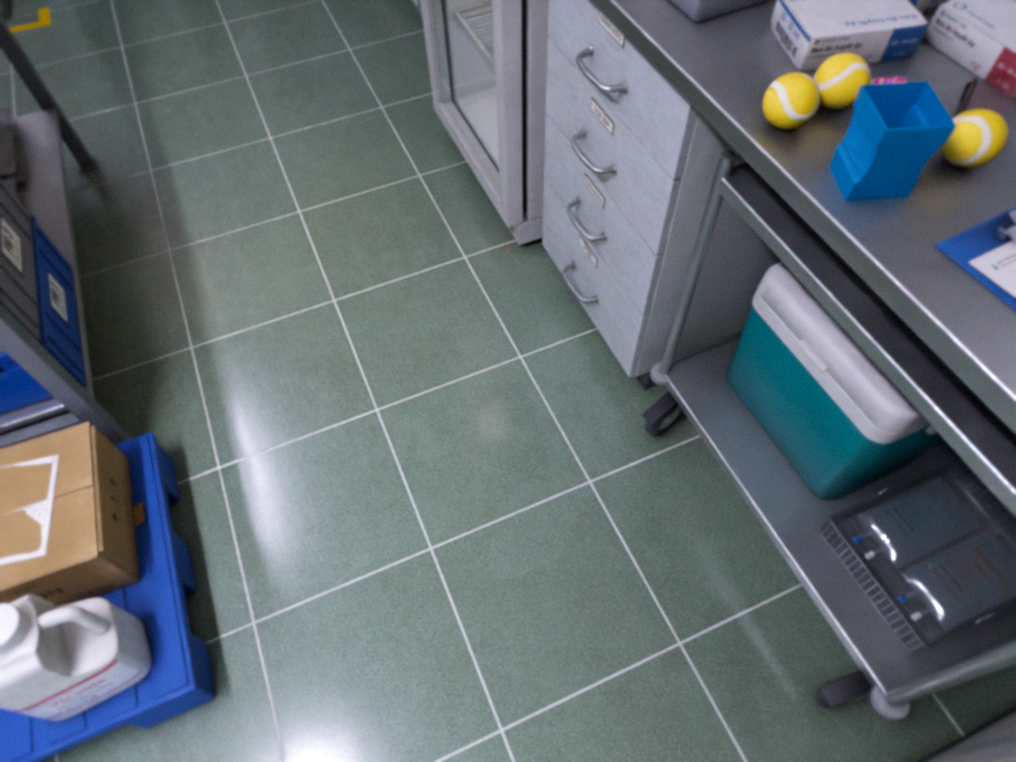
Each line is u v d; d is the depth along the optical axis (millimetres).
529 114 1662
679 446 1666
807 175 857
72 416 1520
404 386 1783
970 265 765
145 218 2154
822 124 911
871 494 1382
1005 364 695
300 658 1418
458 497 1607
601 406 1734
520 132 1691
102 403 1777
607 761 1302
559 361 1814
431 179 2223
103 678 1194
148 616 1344
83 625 1143
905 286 754
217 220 2141
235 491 1630
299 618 1463
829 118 917
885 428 1128
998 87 938
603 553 1524
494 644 1424
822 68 895
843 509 1366
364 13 2783
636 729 1331
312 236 2093
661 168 1190
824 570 1300
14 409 1507
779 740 1315
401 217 2129
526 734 1331
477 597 1478
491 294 1948
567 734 1329
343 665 1409
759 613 1445
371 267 2016
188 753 1328
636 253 1392
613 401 1741
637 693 1366
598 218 1505
